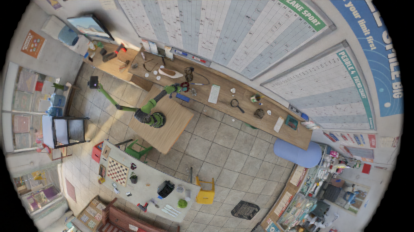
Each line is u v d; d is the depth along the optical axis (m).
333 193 1.362
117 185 1.278
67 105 1.890
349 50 0.192
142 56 1.132
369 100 0.218
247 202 2.099
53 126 0.966
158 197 1.289
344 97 0.423
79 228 0.682
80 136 1.765
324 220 1.344
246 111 1.218
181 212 1.316
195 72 1.210
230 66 0.943
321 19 0.205
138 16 0.643
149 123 0.890
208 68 1.159
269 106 1.240
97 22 0.612
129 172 1.312
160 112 1.211
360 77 0.217
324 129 1.085
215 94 1.206
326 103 0.629
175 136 1.231
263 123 1.223
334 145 1.359
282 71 0.684
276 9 0.304
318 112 0.823
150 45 1.065
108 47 1.360
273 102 1.216
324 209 1.613
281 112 1.248
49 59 0.931
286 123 1.241
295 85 0.712
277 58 0.580
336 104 0.542
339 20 0.145
